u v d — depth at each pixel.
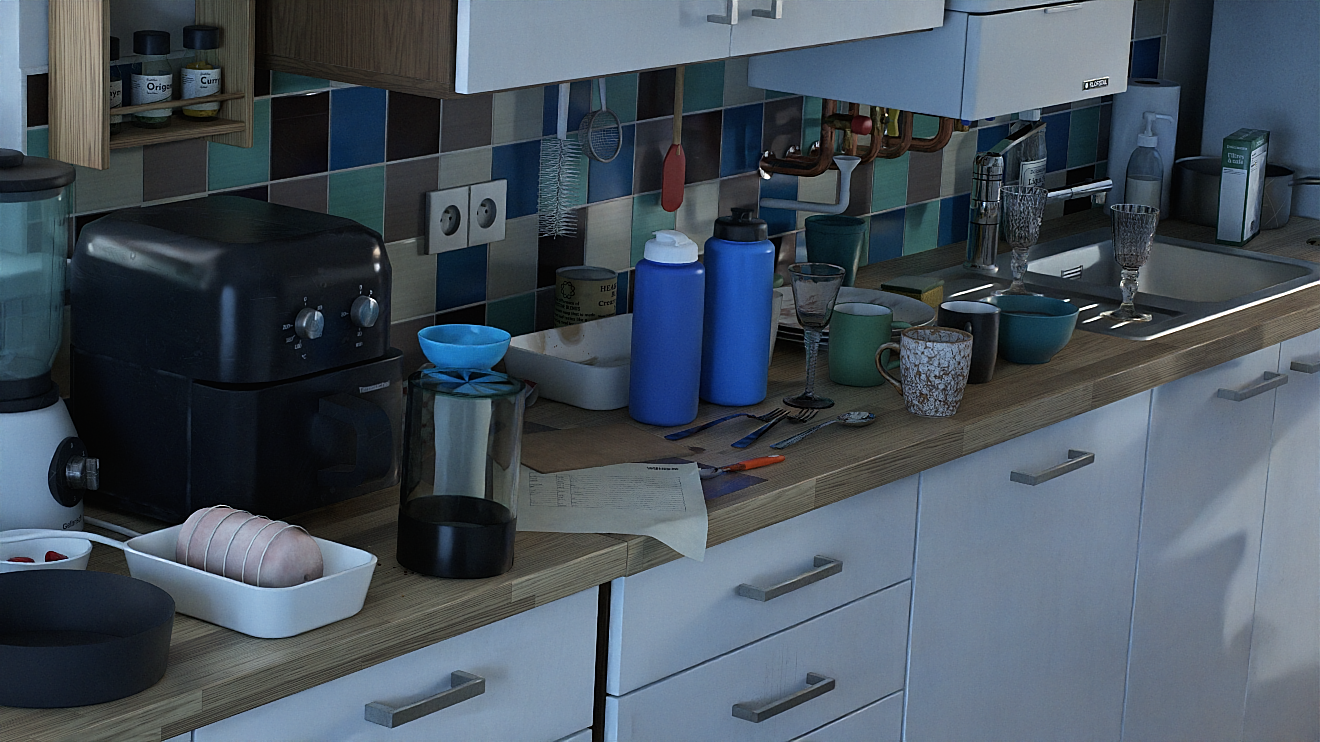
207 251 3.074
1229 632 4.546
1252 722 4.678
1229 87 5.315
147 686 2.689
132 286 3.115
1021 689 4.031
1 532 2.961
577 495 3.351
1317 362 4.548
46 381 3.046
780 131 4.401
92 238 3.156
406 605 2.956
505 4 3.298
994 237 4.639
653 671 3.315
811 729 3.610
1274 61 5.256
